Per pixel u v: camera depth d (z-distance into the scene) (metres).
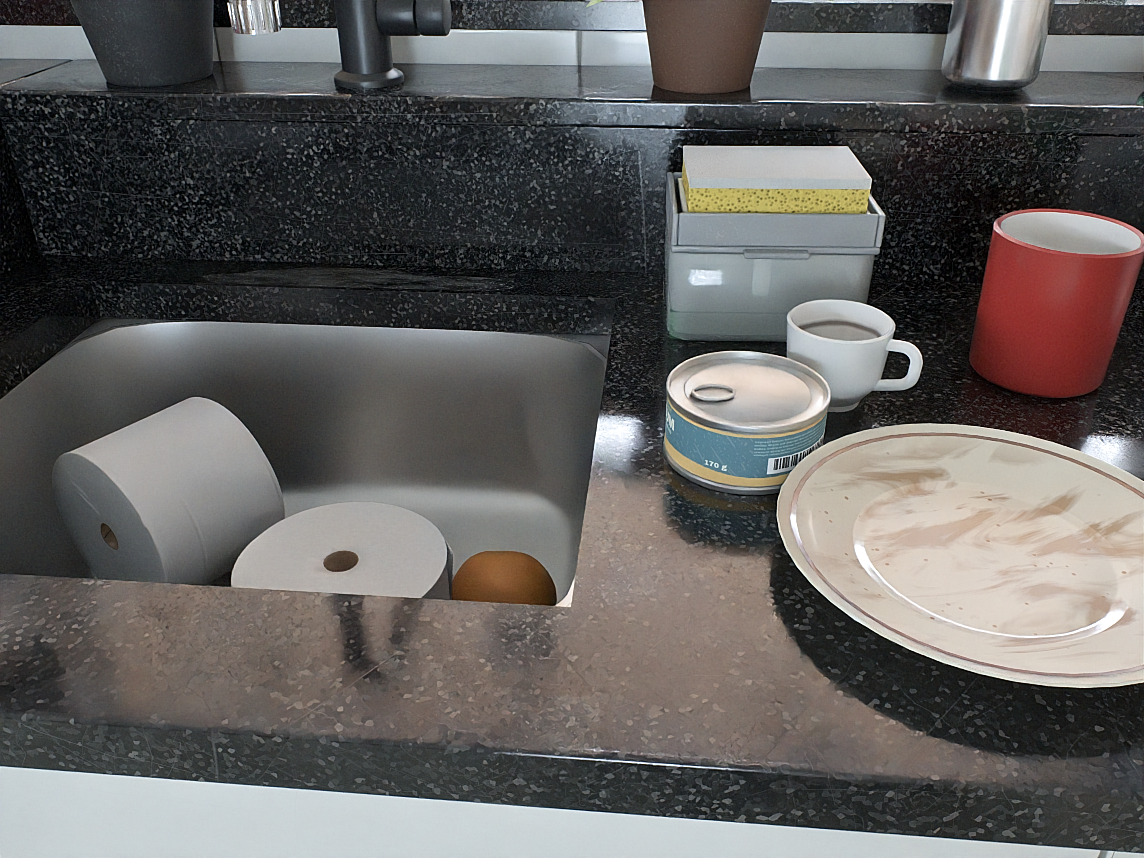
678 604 0.431
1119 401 0.584
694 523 0.482
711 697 0.384
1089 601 0.422
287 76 0.770
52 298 0.727
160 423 0.681
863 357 0.545
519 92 0.715
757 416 0.499
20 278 0.761
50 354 0.709
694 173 0.613
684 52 0.692
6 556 0.658
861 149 0.700
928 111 0.678
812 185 0.605
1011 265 0.563
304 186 0.753
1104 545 0.455
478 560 0.643
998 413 0.573
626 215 0.740
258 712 0.379
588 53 0.800
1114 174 0.692
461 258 0.770
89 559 0.709
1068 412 0.573
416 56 0.814
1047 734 0.367
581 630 0.417
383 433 0.791
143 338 0.761
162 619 0.425
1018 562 0.445
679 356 0.639
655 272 0.761
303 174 0.748
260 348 0.768
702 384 0.524
